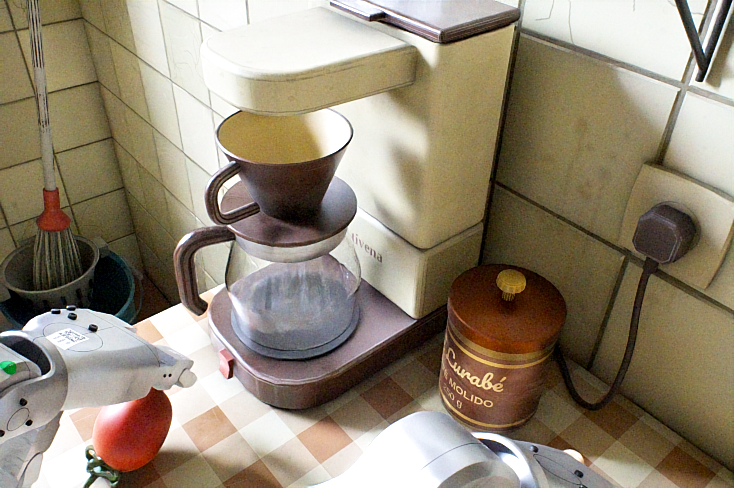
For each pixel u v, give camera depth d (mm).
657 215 468
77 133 1556
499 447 281
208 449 541
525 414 552
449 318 533
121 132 1536
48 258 1436
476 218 585
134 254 1835
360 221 616
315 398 565
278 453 539
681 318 521
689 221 466
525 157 584
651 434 564
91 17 1383
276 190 484
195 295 555
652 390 573
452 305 516
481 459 230
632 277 543
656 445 555
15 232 1576
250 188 497
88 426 556
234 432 555
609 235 545
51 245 1422
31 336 378
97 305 1680
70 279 1473
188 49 1060
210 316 613
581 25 491
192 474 522
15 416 344
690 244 480
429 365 622
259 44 455
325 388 562
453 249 586
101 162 1633
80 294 1470
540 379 532
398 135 520
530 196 597
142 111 1358
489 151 546
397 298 617
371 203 589
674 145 470
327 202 540
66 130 1535
